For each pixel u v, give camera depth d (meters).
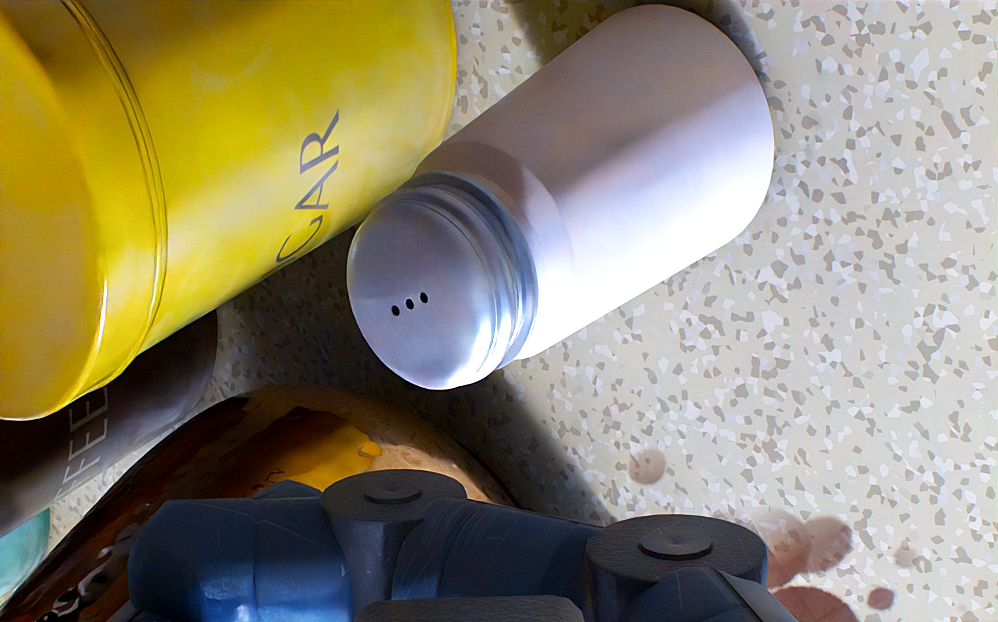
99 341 0.395
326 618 0.192
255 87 0.415
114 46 0.389
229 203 0.414
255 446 0.478
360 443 0.478
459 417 0.522
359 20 0.441
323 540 0.191
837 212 0.419
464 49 0.472
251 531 0.193
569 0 0.445
